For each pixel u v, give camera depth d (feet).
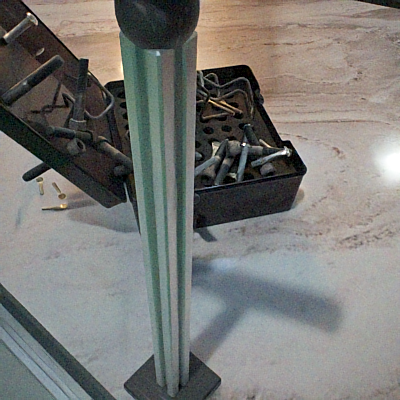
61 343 1.457
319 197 1.883
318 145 2.077
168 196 0.698
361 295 1.607
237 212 1.742
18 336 3.467
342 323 1.538
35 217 1.761
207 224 1.749
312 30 2.688
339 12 2.832
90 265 1.639
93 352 1.443
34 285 1.580
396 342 1.503
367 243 1.748
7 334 3.436
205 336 1.490
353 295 1.606
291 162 1.772
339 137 2.116
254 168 1.737
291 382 1.409
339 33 2.680
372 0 0.396
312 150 2.055
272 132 1.846
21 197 1.819
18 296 1.552
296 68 2.443
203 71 2.034
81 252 1.671
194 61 0.572
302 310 1.562
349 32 2.691
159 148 0.623
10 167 1.917
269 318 1.539
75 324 1.498
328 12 2.826
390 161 2.032
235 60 2.466
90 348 1.450
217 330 1.505
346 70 2.451
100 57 2.431
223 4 2.833
